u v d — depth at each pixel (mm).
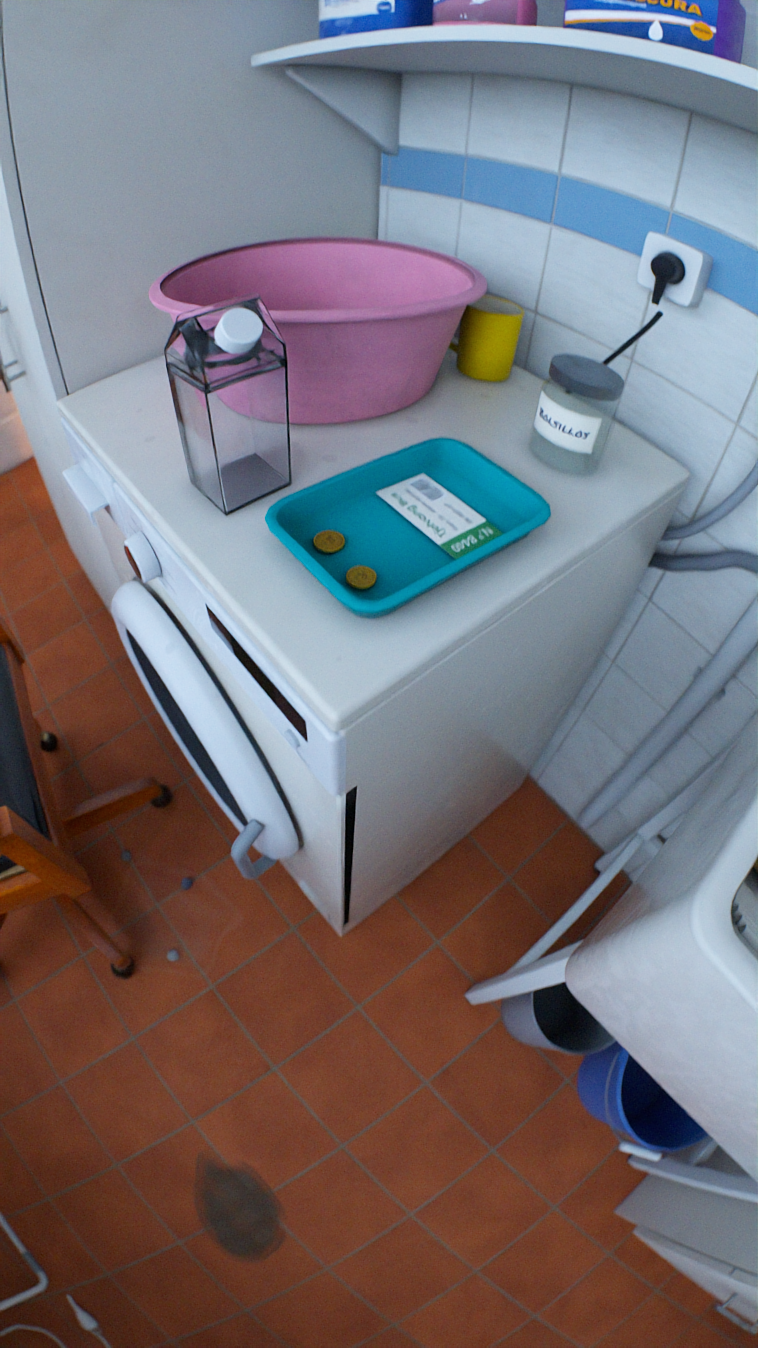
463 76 400
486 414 564
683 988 300
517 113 405
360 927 1081
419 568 423
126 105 351
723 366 460
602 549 485
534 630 505
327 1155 824
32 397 802
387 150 558
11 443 1855
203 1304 603
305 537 439
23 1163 736
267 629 390
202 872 1132
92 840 1154
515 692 611
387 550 433
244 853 645
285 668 378
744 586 597
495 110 419
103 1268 622
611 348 566
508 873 1144
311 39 371
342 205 640
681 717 749
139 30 263
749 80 118
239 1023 966
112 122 362
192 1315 581
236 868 1140
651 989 337
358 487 462
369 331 431
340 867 631
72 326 554
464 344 583
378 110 490
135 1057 908
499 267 605
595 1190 752
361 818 543
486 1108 875
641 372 553
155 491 477
